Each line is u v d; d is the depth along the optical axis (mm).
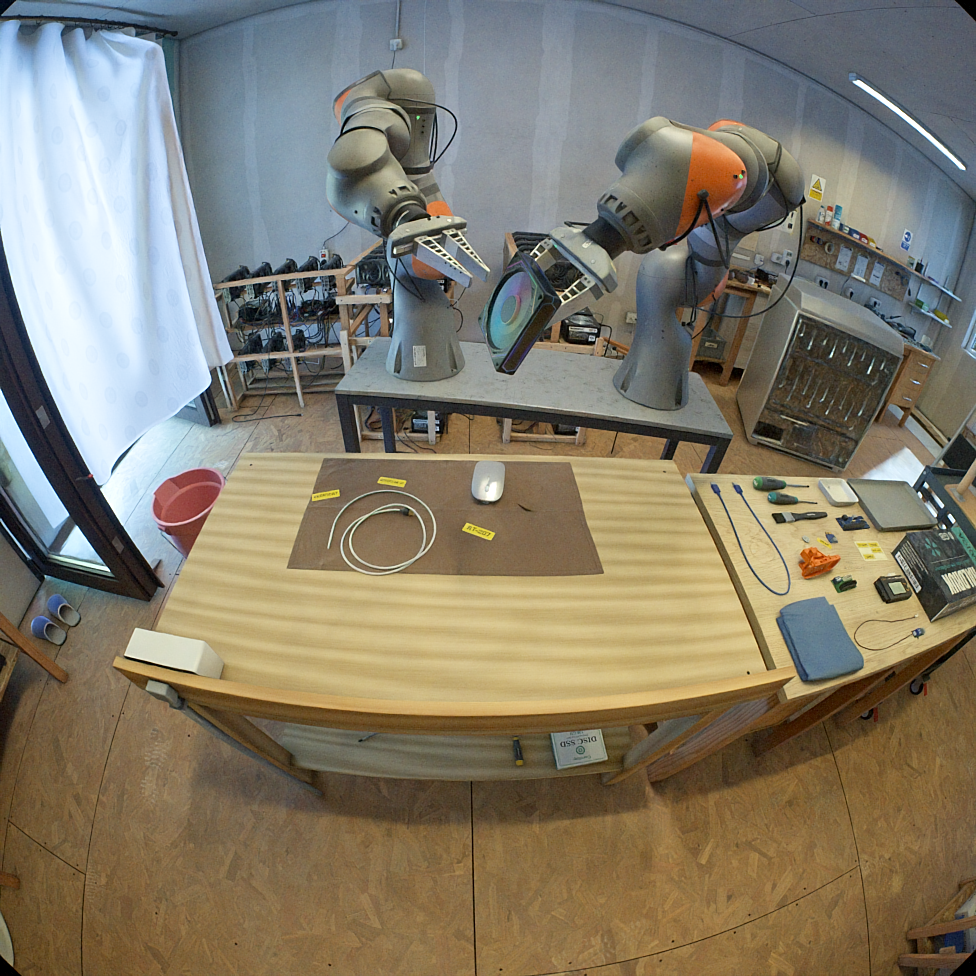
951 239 2024
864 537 791
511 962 630
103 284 1294
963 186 1550
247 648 529
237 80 1638
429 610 605
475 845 889
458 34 1624
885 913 460
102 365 1495
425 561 670
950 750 836
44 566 1251
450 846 884
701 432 1106
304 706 428
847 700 728
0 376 645
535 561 680
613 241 470
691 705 472
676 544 717
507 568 667
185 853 726
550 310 462
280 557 655
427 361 1170
